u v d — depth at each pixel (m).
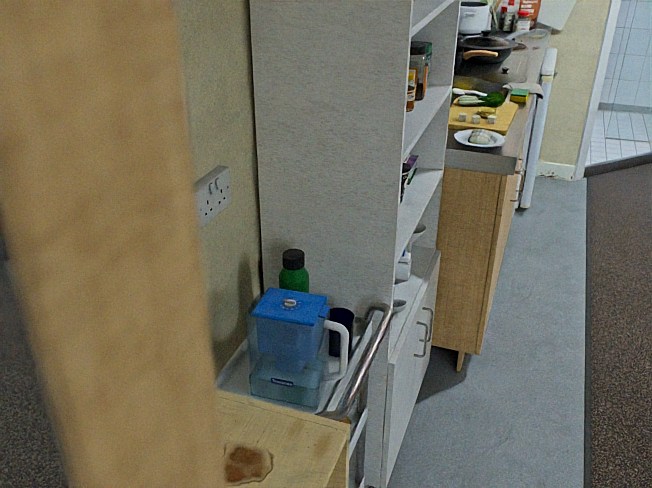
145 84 0.120
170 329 0.145
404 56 1.341
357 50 1.369
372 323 1.694
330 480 1.190
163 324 0.141
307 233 1.632
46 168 0.100
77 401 0.117
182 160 0.137
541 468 2.129
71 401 0.115
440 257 2.340
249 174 1.589
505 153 2.104
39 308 0.104
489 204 2.181
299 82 1.449
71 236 0.108
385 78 1.376
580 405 2.387
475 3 3.764
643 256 3.345
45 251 0.103
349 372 1.462
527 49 3.422
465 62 3.189
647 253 3.373
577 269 3.230
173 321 0.145
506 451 2.192
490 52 2.909
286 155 1.548
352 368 1.484
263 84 1.481
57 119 0.100
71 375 0.114
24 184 0.096
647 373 2.544
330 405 1.350
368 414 1.852
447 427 2.288
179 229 0.141
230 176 1.492
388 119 1.417
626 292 3.049
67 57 0.100
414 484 2.070
